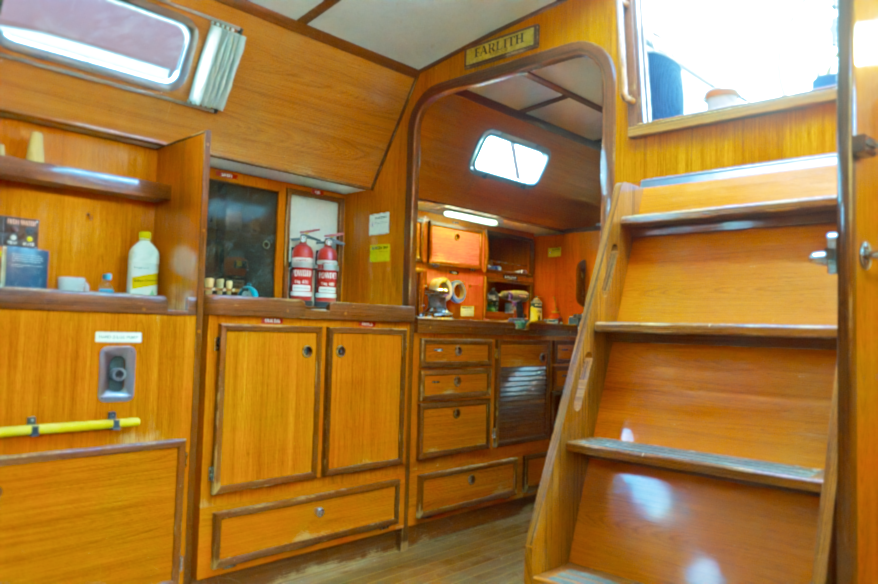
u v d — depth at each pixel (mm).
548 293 3966
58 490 1778
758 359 1603
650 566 1572
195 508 2088
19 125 2033
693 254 1822
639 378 1778
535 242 4049
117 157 2235
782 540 1424
